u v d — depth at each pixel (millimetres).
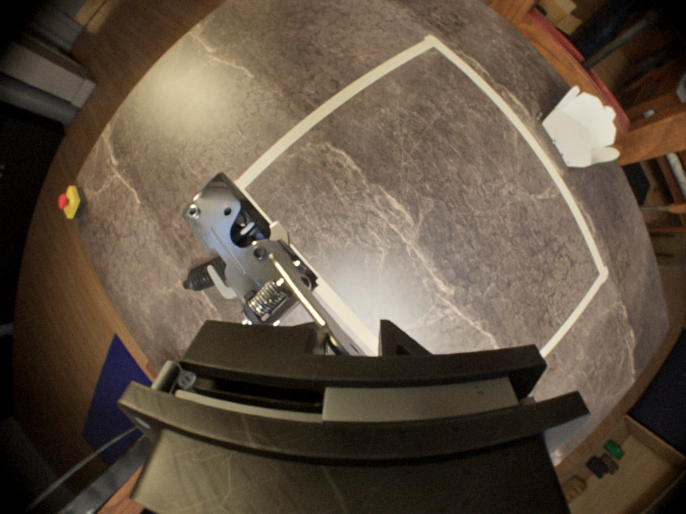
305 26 427
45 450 2102
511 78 414
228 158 469
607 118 302
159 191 484
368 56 432
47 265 1529
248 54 441
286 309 137
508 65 410
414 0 402
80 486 2097
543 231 449
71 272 1499
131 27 1228
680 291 1192
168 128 468
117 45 1254
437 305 477
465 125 438
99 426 1698
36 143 1105
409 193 459
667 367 1179
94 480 173
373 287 480
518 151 435
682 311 1206
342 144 456
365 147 455
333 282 483
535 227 450
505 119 429
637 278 436
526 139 430
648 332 446
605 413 482
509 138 434
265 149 464
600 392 476
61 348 1625
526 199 445
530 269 459
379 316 484
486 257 463
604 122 315
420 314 480
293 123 456
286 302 137
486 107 430
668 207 400
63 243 1480
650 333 446
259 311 140
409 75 432
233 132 463
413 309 480
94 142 1364
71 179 1412
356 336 491
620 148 481
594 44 572
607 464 1271
